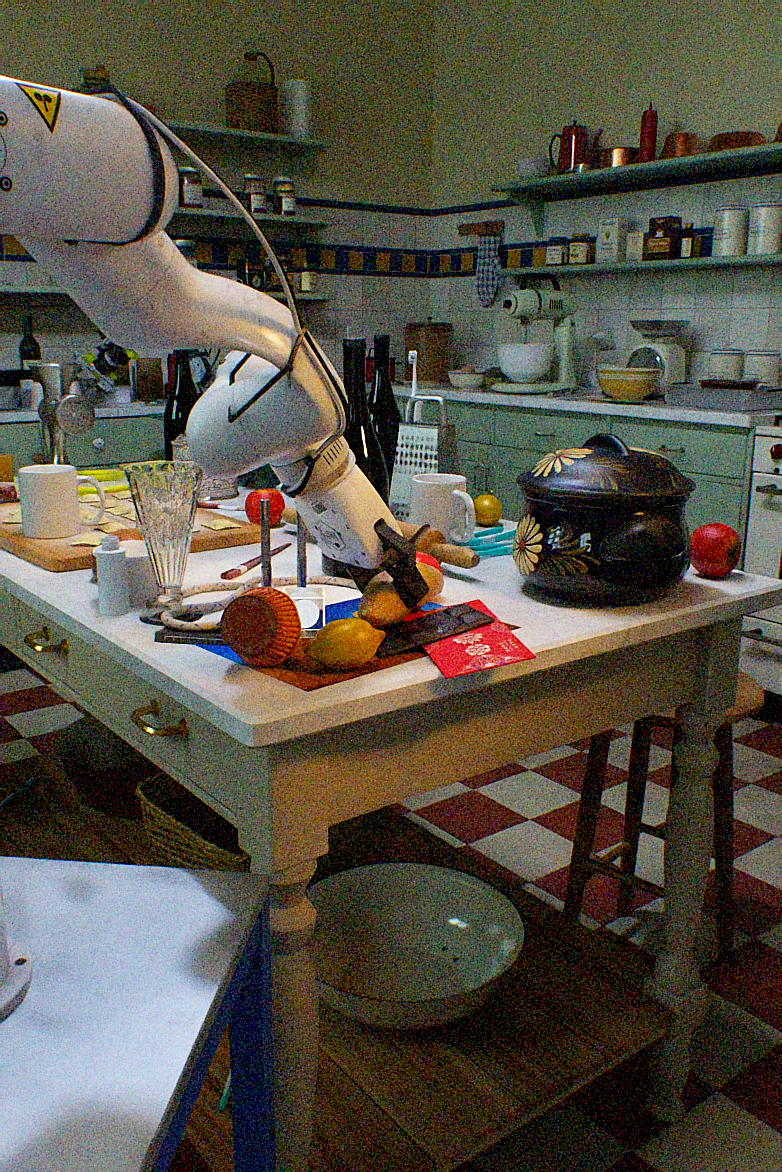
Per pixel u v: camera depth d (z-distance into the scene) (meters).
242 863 1.567
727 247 3.351
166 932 0.810
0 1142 0.602
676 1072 1.472
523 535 1.213
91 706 1.274
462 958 1.529
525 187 3.943
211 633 1.047
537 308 3.599
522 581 1.298
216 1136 1.208
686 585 1.283
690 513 3.034
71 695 1.325
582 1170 1.410
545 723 1.161
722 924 1.855
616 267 3.665
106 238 0.630
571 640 1.066
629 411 3.128
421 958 1.543
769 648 2.885
